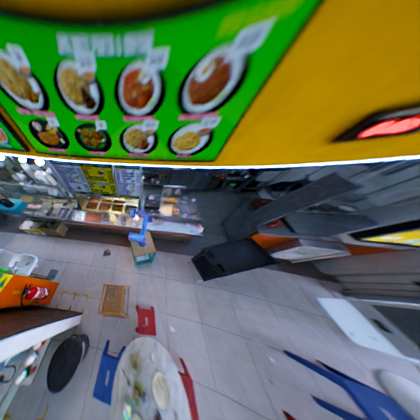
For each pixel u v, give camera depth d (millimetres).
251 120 1152
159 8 851
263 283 2663
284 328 2326
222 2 796
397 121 1136
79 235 3449
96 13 895
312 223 2400
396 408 1753
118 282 2719
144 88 1027
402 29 913
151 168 3781
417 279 2257
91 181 2073
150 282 2694
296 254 2526
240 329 2290
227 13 814
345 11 862
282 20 830
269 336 2266
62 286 2736
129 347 1656
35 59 1044
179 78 970
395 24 901
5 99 1282
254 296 2541
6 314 1749
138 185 1981
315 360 2178
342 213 2538
